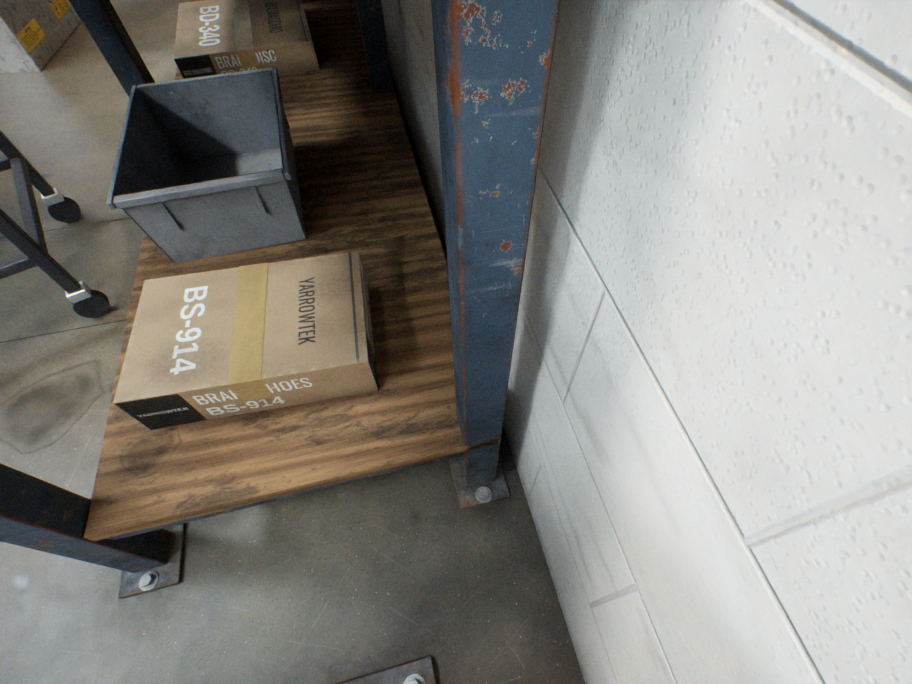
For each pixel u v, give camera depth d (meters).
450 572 0.810
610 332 0.374
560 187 0.412
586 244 0.384
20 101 1.658
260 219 0.876
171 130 1.025
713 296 0.244
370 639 0.754
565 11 0.336
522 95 0.270
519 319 0.651
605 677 0.603
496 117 0.277
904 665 0.180
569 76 0.351
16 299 1.149
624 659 0.512
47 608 0.776
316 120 1.193
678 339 0.283
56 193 1.234
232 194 0.815
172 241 0.861
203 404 0.684
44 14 1.817
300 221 0.906
